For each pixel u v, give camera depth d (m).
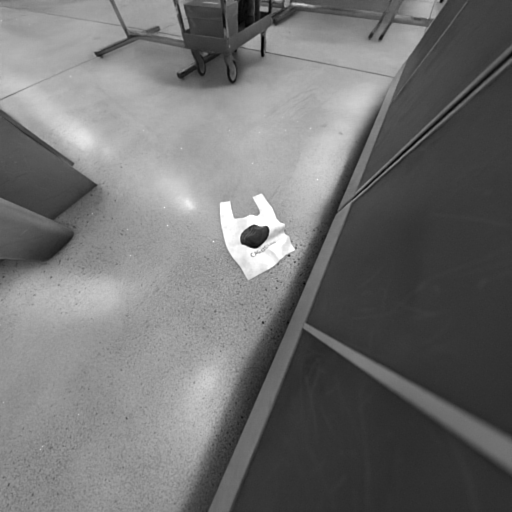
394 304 0.114
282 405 0.180
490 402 0.056
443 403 0.065
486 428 0.053
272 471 0.139
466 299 0.078
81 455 0.297
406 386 0.080
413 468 0.065
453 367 0.070
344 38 1.203
